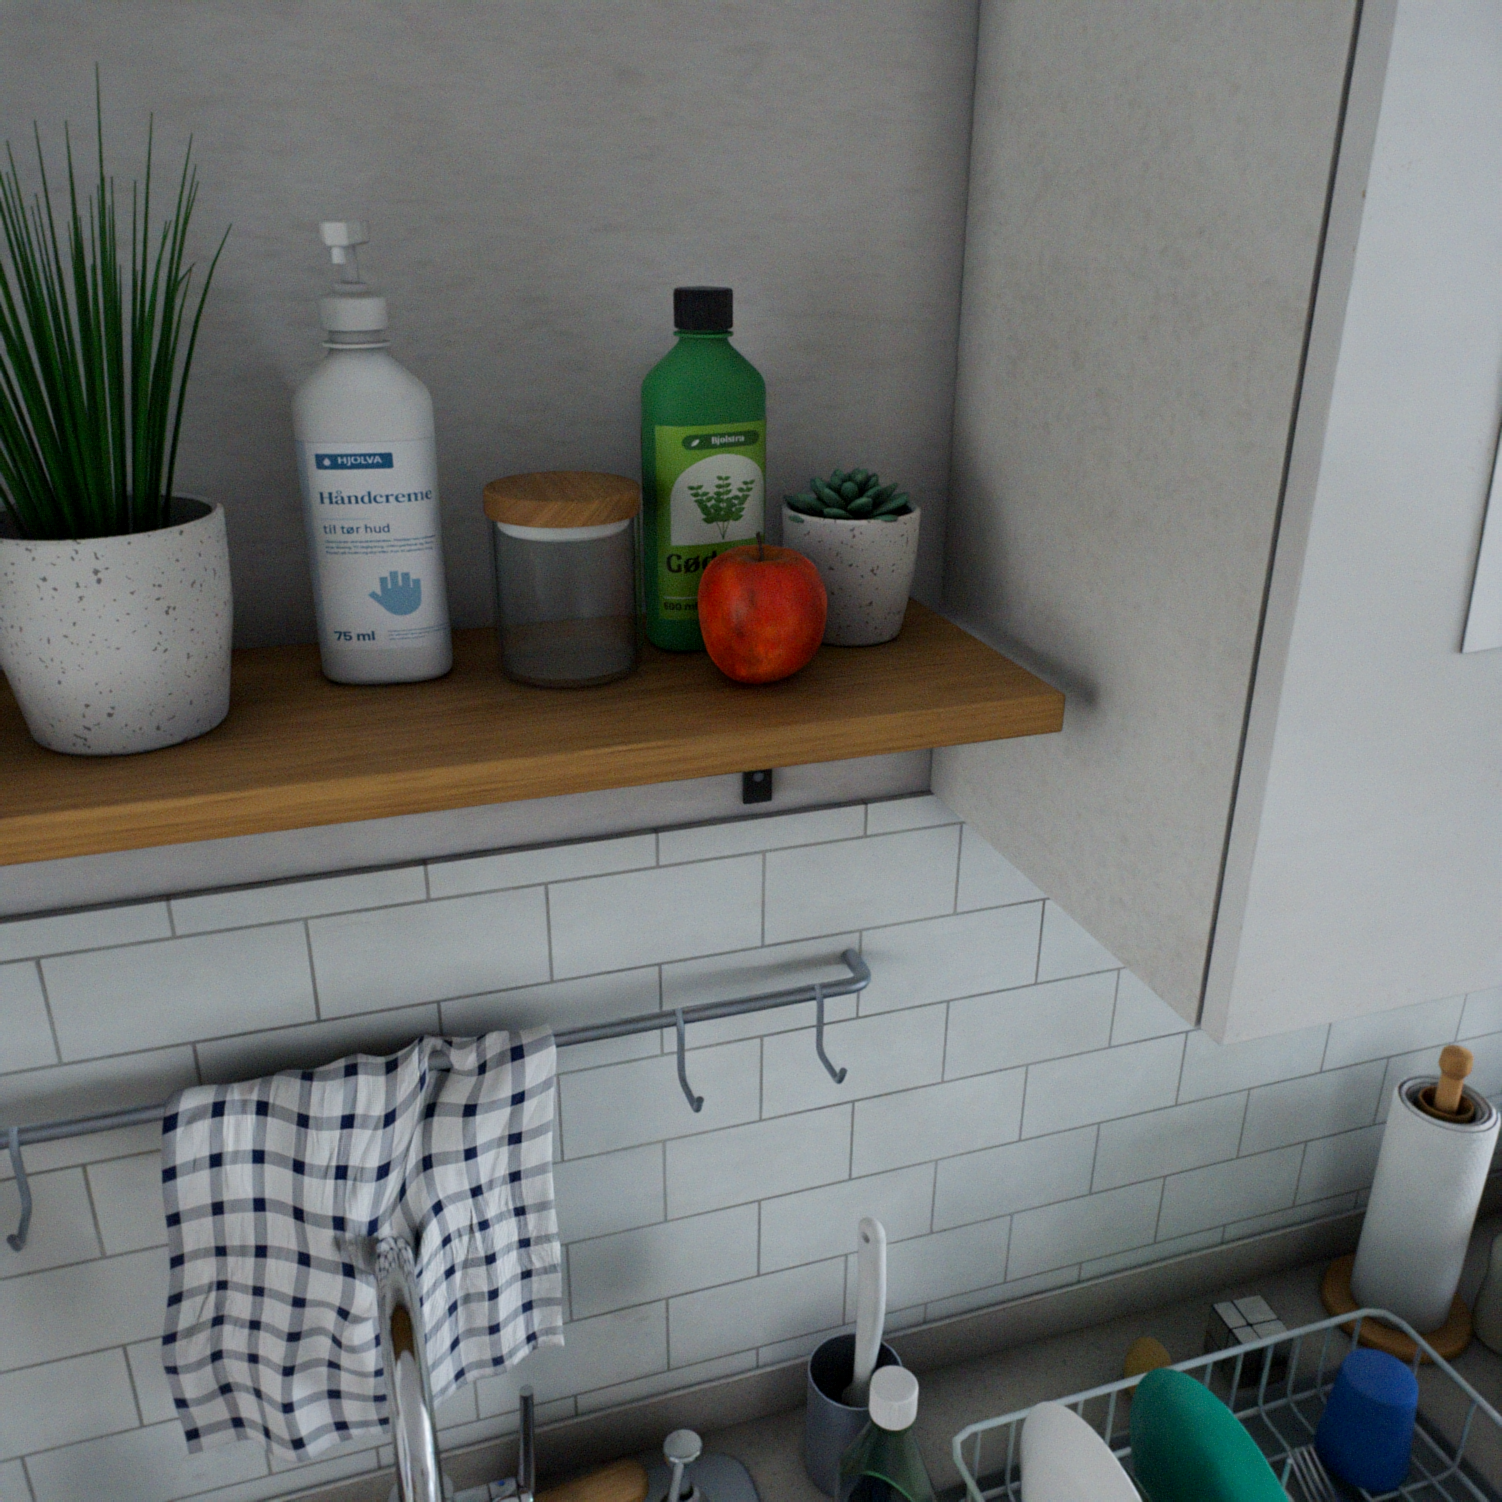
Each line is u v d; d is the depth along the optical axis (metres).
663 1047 0.958
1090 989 1.070
